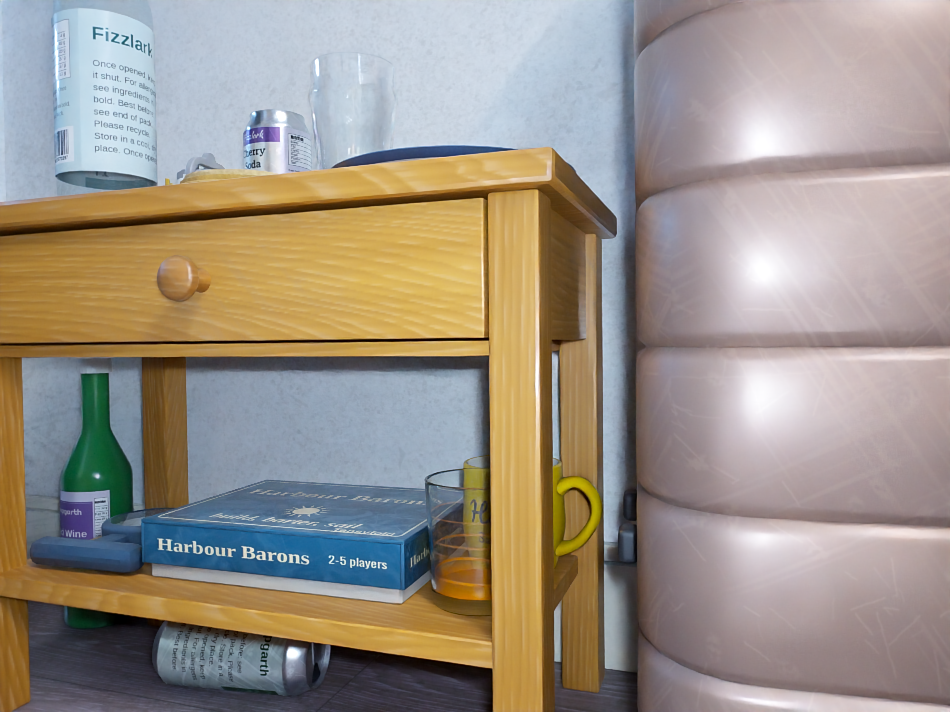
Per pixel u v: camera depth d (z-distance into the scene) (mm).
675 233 331
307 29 797
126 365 893
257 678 627
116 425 901
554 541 585
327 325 492
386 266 477
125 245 548
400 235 473
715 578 322
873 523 306
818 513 308
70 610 798
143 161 628
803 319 306
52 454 937
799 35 303
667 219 335
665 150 335
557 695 641
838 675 307
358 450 789
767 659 313
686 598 332
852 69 299
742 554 316
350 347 496
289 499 660
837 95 300
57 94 608
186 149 855
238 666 630
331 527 559
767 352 312
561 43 704
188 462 865
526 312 446
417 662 710
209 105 842
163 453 795
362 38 775
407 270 472
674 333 334
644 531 359
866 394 301
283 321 504
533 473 447
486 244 460
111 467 808
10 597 601
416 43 754
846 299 301
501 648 457
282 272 503
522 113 719
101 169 604
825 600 307
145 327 544
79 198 547
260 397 829
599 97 693
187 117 853
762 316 310
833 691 311
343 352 498
